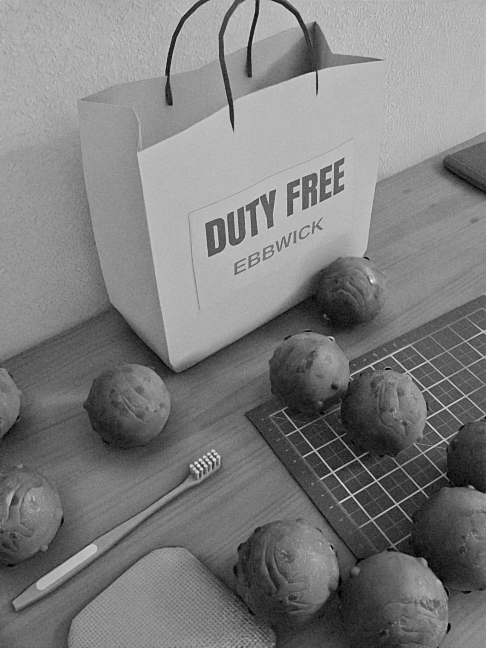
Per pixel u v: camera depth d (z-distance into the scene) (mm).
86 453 542
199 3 466
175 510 503
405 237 758
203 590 444
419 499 505
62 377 603
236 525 494
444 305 672
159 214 469
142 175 444
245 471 529
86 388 594
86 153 506
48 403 581
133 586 448
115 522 496
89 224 617
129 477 525
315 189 569
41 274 615
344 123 554
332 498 507
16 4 462
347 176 591
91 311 683
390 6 704
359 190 616
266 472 528
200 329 570
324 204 587
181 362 583
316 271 642
